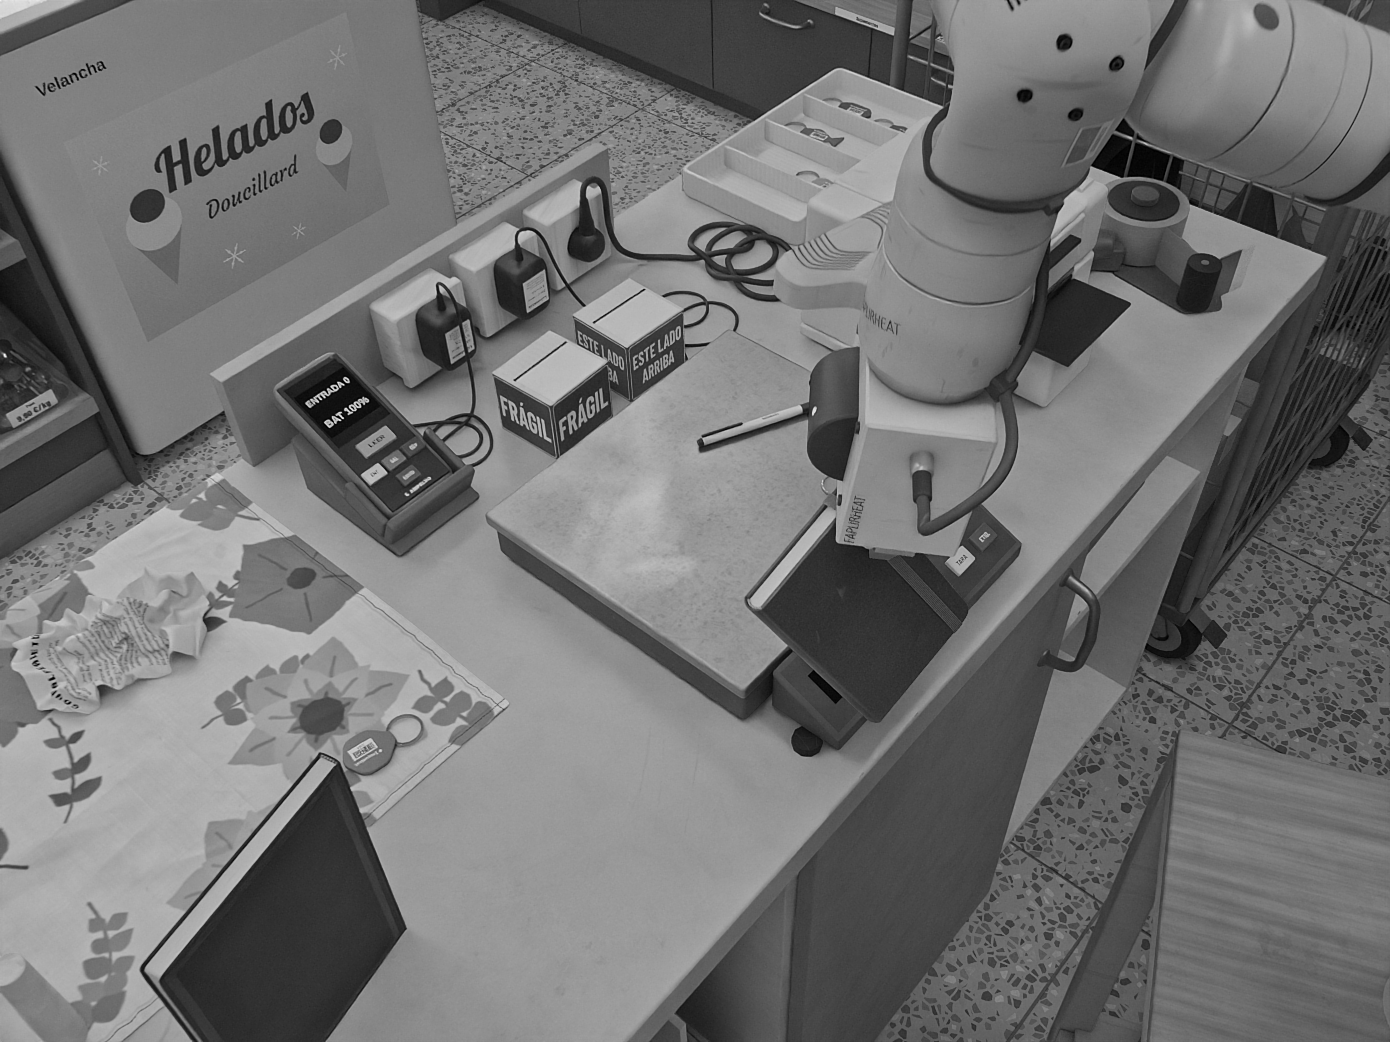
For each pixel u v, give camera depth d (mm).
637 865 941
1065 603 1324
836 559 721
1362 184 534
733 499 1107
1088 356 1279
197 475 2511
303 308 2602
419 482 1151
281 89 2326
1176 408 1257
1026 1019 1765
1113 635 1963
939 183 522
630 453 1147
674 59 3328
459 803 979
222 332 2478
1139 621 1908
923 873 1414
